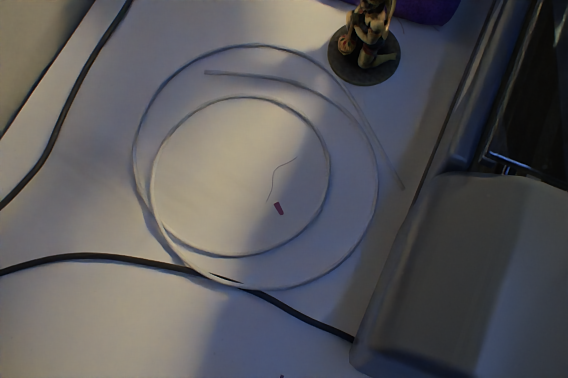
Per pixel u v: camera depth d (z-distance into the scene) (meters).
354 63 0.472
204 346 0.401
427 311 0.274
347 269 0.418
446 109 0.462
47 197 0.440
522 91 0.301
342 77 0.469
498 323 0.257
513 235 0.271
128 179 0.445
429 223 0.300
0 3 0.416
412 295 0.283
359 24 0.451
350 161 0.447
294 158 0.449
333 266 0.415
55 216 0.435
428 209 0.307
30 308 0.412
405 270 0.295
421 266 0.289
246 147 0.452
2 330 0.407
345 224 0.430
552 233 0.271
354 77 0.468
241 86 0.471
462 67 0.475
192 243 0.423
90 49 0.485
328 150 0.451
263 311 0.409
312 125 0.454
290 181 0.442
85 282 0.417
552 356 0.252
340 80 0.468
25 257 0.424
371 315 0.322
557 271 0.264
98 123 0.461
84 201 0.439
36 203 0.439
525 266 0.265
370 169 0.445
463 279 0.272
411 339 0.271
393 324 0.282
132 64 0.480
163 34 0.490
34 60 0.476
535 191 0.278
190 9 0.498
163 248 0.425
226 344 0.401
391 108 0.462
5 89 0.457
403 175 0.443
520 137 0.292
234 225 0.431
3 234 0.431
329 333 0.403
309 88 0.466
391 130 0.456
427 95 0.466
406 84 0.470
